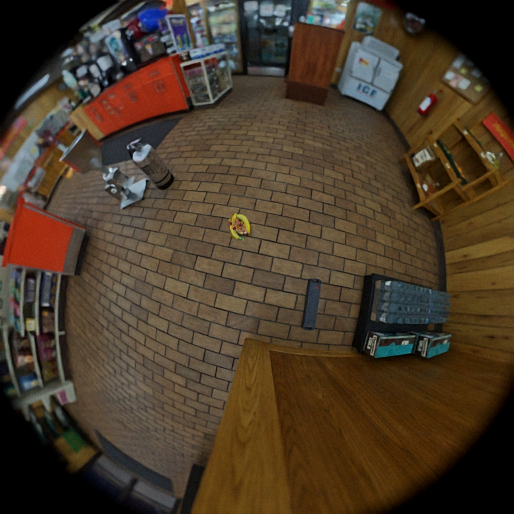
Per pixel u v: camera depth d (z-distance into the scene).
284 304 0.827
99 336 0.752
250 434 0.173
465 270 0.497
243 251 0.897
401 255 0.872
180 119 1.296
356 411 0.230
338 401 0.293
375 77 0.845
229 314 0.819
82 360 0.663
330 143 1.121
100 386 0.616
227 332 0.796
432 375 0.260
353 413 0.224
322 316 0.805
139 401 0.634
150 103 1.022
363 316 0.743
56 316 0.632
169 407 0.647
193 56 0.564
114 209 1.013
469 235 0.465
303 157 1.064
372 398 0.271
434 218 0.889
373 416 0.188
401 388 0.272
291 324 0.801
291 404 0.294
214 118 1.247
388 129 1.311
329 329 0.785
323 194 0.980
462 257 0.543
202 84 0.946
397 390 0.269
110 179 0.695
